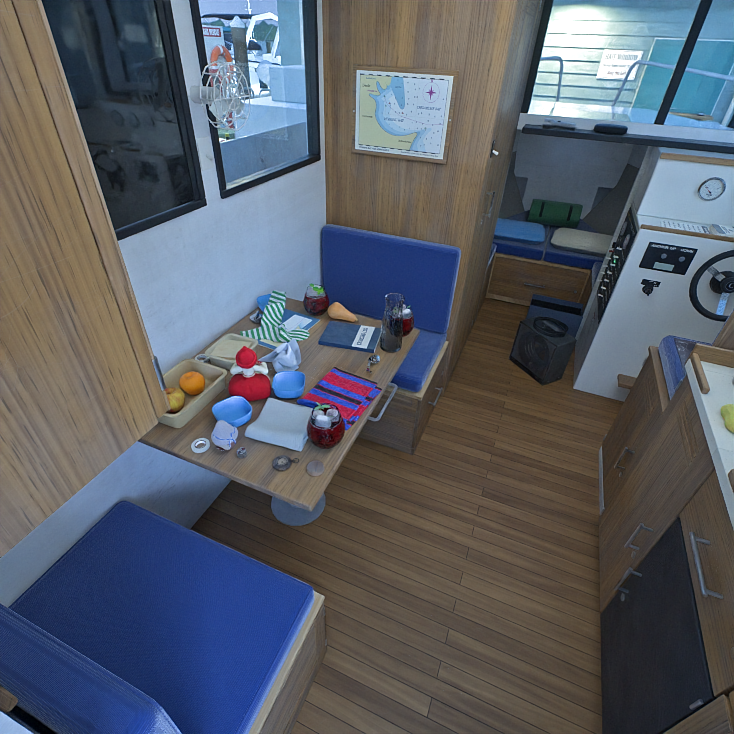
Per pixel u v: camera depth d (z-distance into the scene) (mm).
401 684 1379
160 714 604
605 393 2546
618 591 1378
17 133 276
